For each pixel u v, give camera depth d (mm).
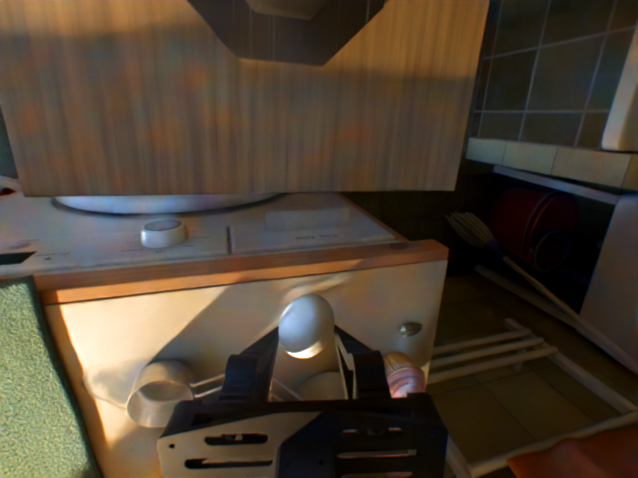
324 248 389
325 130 356
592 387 847
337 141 363
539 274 1641
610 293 1019
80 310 272
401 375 356
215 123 322
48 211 504
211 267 306
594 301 1067
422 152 398
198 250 369
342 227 457
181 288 291
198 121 317
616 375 1000
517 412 862
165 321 297
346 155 372
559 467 615
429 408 179
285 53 311
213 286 300
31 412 283
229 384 195
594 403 898
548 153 1041
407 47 352
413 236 1456
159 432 333
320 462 157
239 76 314
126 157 309
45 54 268
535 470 598
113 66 284
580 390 940
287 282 320
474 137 1350
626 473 597
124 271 293
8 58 263
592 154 918
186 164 326
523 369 1012
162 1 279
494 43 1220
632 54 816
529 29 1080
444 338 1146
